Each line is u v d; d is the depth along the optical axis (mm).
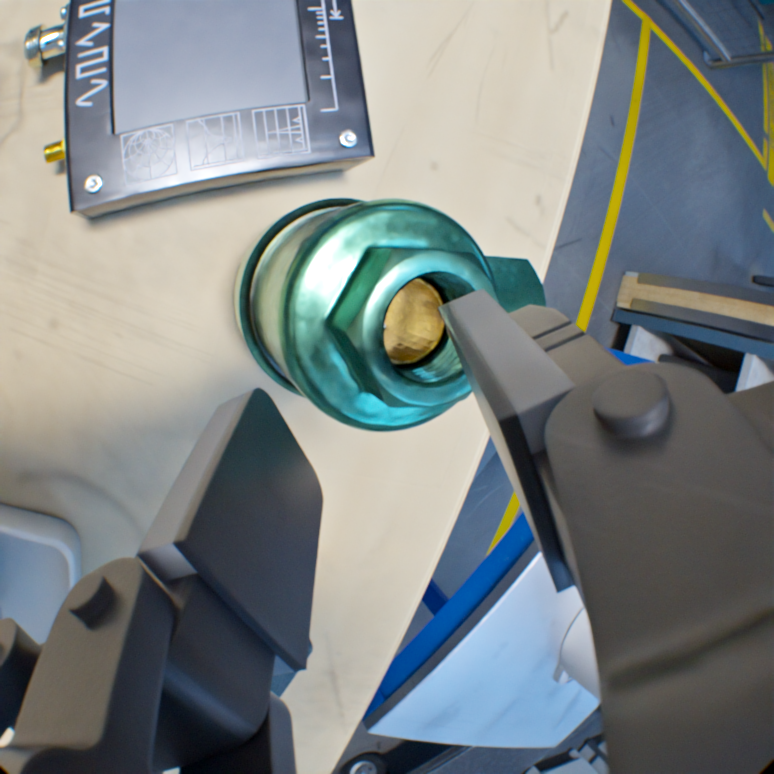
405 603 207
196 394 153
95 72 92
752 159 1651
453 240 96
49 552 139
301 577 58
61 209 122
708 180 1519
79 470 142
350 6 112
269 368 126
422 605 1408
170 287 142
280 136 117
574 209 1283
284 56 113
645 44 1264
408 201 92
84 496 144
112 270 133
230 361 155
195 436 156
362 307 78
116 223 130
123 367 142
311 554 64
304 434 171
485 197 176
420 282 95
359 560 192
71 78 90
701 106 1436
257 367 159
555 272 1303
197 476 51
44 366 130
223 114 109
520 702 432
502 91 167
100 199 103
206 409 155
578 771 2061
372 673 212
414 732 379
